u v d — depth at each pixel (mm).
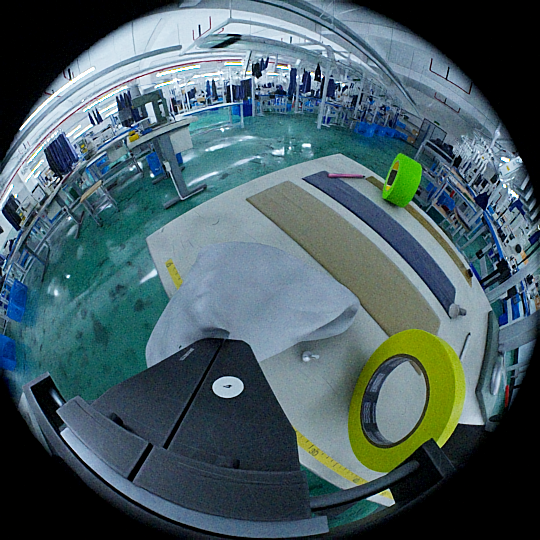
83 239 1272
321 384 139
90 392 544
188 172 1737
